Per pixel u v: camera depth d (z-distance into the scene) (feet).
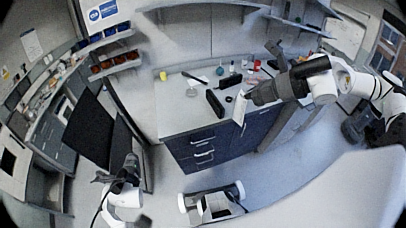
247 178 3.808
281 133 3.041
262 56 3.184
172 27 2.081
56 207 1.648
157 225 2.752
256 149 4.257
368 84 0.429
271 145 3.577
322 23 2.723
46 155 2.039
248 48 2.959
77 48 5.434
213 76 2.645
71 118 1.339
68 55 5.260
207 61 2.828
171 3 1.292
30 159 1.224
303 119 3.075
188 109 2.007
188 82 2.513
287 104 2.450
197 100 2.143
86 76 5.732
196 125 1.793
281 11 2.294
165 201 3.330
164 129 1.753
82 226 1.988
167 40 2.243
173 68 2.677
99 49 1.661
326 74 0.624
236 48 2.869
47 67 3.377
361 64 3.915
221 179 3.847
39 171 1.996
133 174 1.158
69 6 3.854
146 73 2.600
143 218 0.222
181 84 2.476
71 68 4.550
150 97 3.104
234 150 3.333
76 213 2.266
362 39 3.068
